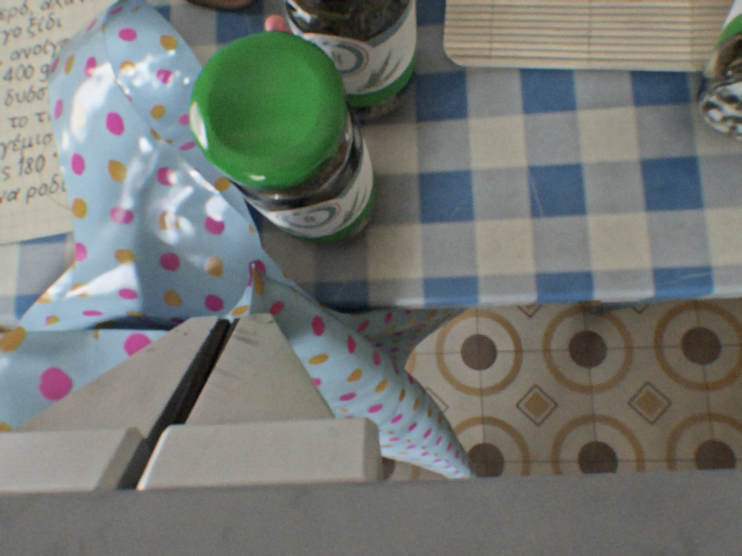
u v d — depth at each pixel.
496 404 0.946
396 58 0.196
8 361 0.123
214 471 0.062
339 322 0.188
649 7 0.234
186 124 0.248
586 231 0.226
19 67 0.266
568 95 0.236
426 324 0.435
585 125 0.233
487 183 0.234
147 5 0.222
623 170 0.228
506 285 0.226
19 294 0.248
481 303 0.230
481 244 0.230
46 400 0.122
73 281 0.203
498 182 0.233
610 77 0.235
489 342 0.964
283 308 0.146
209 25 0.260
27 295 0.248
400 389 0.248
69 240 0.250
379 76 0.200
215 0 0.255
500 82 0.240
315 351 0.177
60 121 0.193
